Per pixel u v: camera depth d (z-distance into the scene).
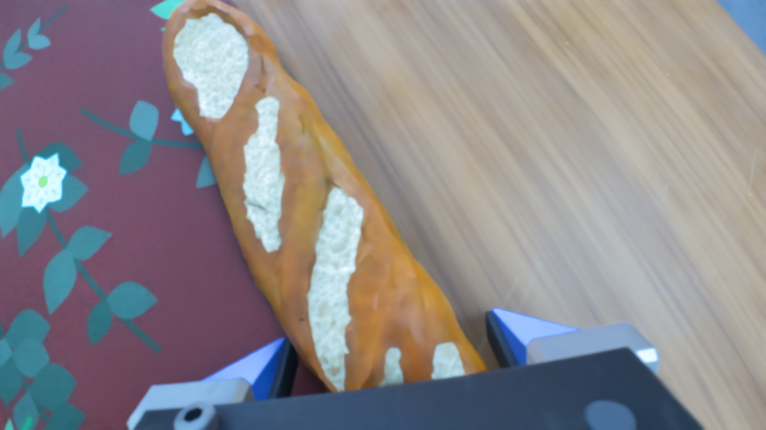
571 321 0.118
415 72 0.143
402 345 0.093
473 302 0.123
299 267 0.098
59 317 0.131
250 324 0.123
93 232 0.137
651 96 0.132
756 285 0.114
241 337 0.123
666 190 0.124
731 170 0.123
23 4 0.170
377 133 0.139
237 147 0.110
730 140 0.125
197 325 0.125
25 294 0.134
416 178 0.134
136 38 0.155
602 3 0.142
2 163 0.149
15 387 0.126
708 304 0.114
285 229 0.102
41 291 0.134
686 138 0.127
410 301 0.096
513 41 0.142
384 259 0.099
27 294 0.134
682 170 0.125
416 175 0.134
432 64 0.143
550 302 0.120
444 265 0.126
